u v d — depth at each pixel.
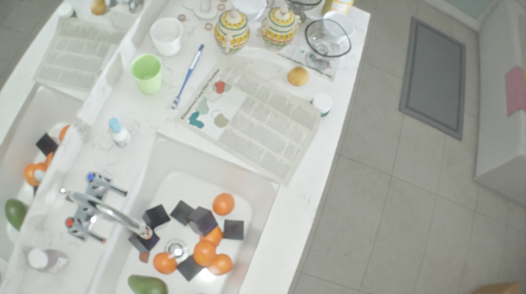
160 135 0.851
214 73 0.906
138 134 0.829
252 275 0.744
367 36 2.103
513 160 1.494
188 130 0.846
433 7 2.304
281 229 0.786
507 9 1.821
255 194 0.927
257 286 0.736
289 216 0.799
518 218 1.780
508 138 1.568
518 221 1.773
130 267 0.871
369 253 1.636
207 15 0.951
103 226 0.745
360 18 1.031
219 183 0.958
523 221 1.776
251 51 0.942
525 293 1.602
